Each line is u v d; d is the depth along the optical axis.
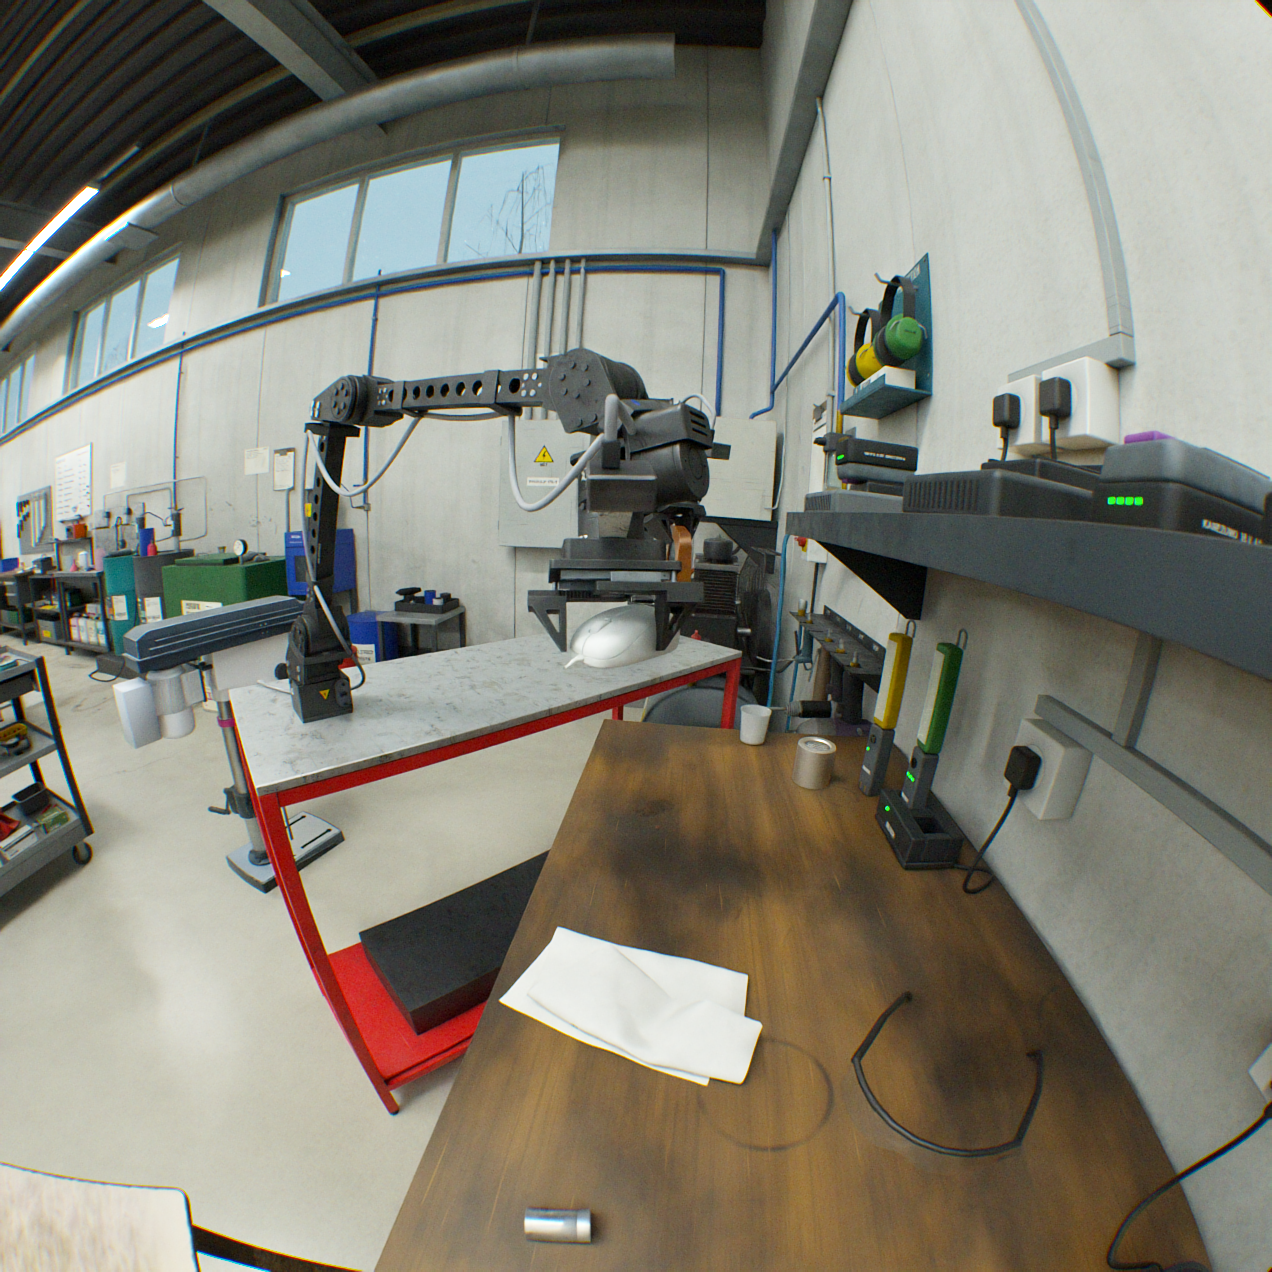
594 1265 0.159
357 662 0.846
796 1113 0.267
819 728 0.999
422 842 1.901
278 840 0.606
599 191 2.650
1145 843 0.295
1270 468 0.170
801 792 0.738
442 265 2.790
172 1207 0.139
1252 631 0.079
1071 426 0.380
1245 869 0.167
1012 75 0.296
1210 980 0.171
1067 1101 0.209
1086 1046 0.252
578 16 1.871
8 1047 0.415
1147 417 0.305
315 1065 0.887
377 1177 0.645
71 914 0.995
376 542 3.415
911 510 0.380
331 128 1.990
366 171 2.770
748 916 0.486
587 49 1.689
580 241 2.762
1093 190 0.260
